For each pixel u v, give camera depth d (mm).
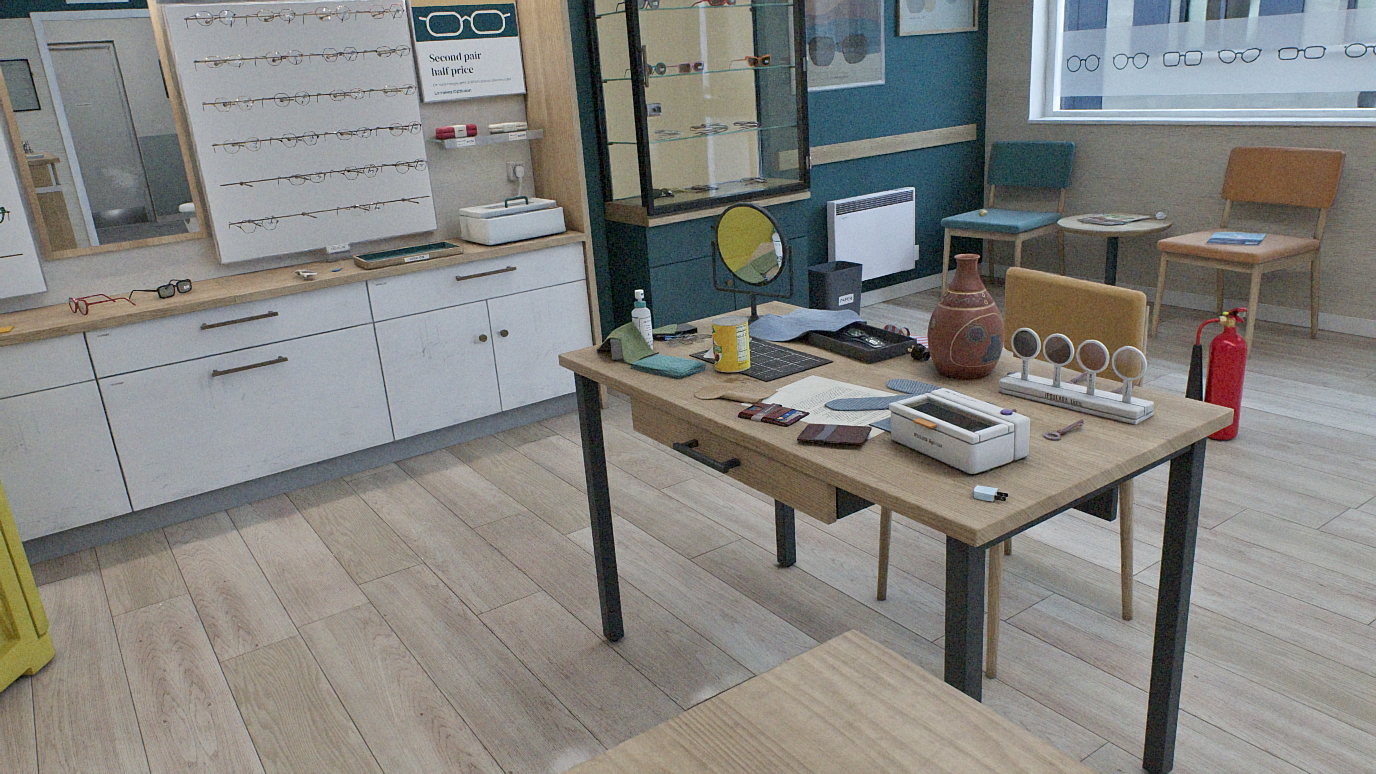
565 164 3891
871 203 5225
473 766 2051
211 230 3492
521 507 3258
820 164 5058
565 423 4003
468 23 3815
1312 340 4312
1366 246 4231
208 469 3309
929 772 400
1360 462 3117
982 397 1776
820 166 5061
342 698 2313
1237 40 4610
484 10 3839
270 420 3388
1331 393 3697
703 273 4358
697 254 4317
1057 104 5478
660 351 2213
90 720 2304
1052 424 1629
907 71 5259
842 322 2215
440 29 3760
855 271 4963
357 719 2232
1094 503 1643
